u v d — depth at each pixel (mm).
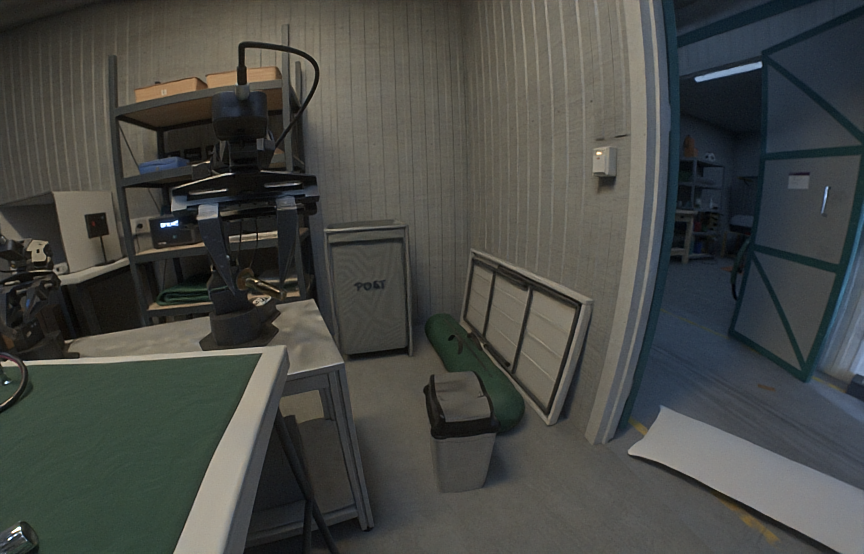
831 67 787
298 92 1667
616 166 893
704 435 854
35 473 188
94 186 1573
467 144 2075
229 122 213
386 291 1758
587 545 697
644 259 863
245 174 268
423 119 1960
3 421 242
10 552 108
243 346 684
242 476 249
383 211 2092
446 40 1816
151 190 1698
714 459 763
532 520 817
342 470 905
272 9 1524
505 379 1324
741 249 2121
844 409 846
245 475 254
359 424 1329
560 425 1236
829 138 895
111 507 182
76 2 1104
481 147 1904
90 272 1161
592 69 886
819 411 895
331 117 1838
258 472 288
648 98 707
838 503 436
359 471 732
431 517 866
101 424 281
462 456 894
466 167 2117
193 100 1262
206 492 222
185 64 1506
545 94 1179
